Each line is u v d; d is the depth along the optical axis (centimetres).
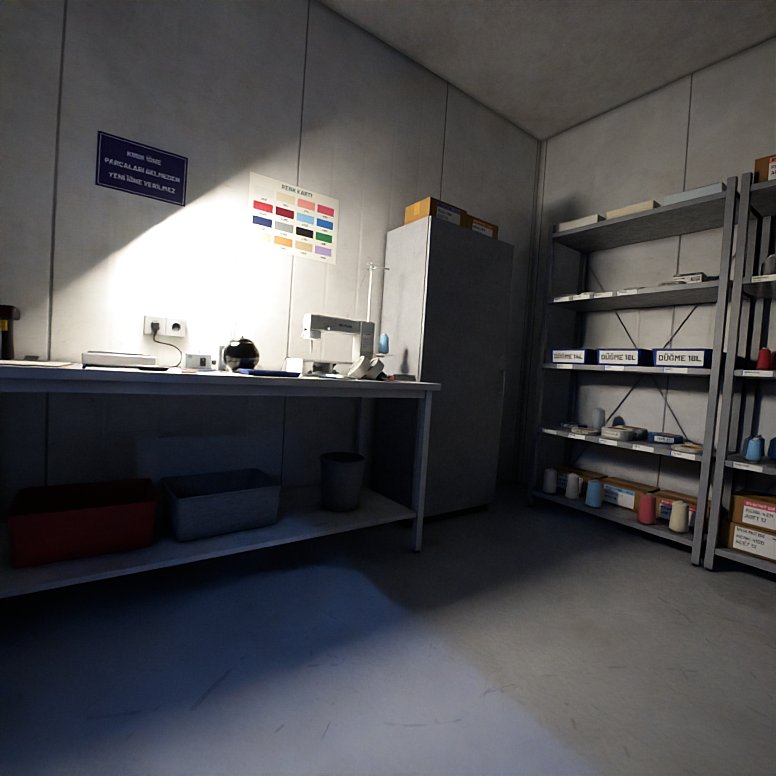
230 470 184.1
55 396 161.0
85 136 160.0
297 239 214.6
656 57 231.8
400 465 228.9
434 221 214.9
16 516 117.8
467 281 232.3
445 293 223.2
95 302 166.4
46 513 121.9
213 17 183.0
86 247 163.2
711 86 233.5
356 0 209.3
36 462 158.9
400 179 249.9
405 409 226.6
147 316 174.2
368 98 232.8
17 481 155.9
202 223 187.6
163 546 142.1
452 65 251.1
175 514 145.6
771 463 187.1
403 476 226.4
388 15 217.4
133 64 167.1
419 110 254.3
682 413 243.1
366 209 237.6
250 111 195.9
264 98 199.2
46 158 153.6
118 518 133.9
